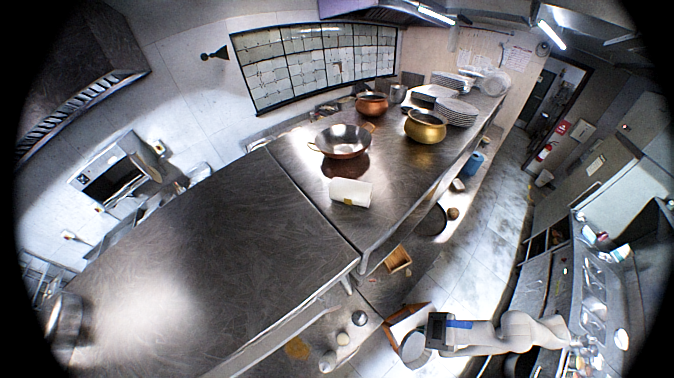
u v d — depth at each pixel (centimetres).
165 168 129.4
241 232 28.9
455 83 79.4
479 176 130.1
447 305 129.4
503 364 70.3
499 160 272.9
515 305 97.6
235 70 130.4
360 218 29.9
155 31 61.2
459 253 163.6
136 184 89.1
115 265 21.5
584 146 133.0
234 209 33.0
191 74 103.8
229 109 150.8
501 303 118.3
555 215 117.1
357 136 45.9
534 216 161.9
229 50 114.0
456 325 31.8
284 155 45.2
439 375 88.6
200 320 17.6
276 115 195.7
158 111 99.0
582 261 61.0
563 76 205.8
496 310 115.0
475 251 161.9
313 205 32.6
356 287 80.8
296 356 57.9
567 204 103.7
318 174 38.6
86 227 73.9
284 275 23.5
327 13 133.0
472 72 112.1
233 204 34.0
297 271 23.9
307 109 221.4
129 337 12.5
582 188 88.2
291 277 23.3
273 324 18.5
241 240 27.8
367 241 26.8
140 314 15.9
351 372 99.5
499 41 134.1
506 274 136.6
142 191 117.9
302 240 27.5
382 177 36.7
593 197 72.2
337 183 29.7
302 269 24.1
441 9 90.6
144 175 96.9
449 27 165.8
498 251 156.5
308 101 214.3
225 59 106.9
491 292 128.2
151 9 48.7
